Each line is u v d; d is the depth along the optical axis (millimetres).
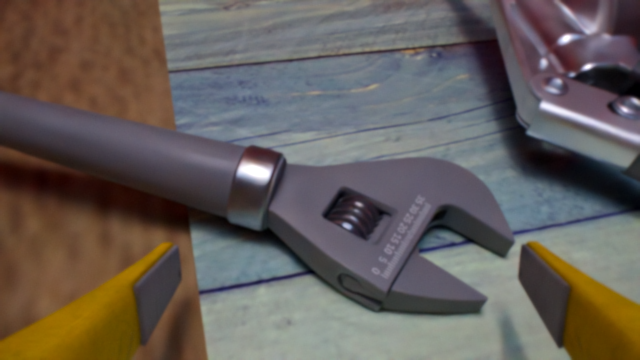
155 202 178
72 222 170
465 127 213
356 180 162
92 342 89
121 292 103
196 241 162
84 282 153
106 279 155
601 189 189
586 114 171
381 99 225
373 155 197
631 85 201
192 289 154
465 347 140
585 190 189
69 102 218
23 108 158
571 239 171
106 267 158
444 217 167
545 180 192
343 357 136
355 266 141
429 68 246
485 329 145
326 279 150
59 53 245
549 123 174
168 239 167
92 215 173
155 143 154
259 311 145
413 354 138
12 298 148
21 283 152
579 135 171
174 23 265
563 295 103
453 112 220
